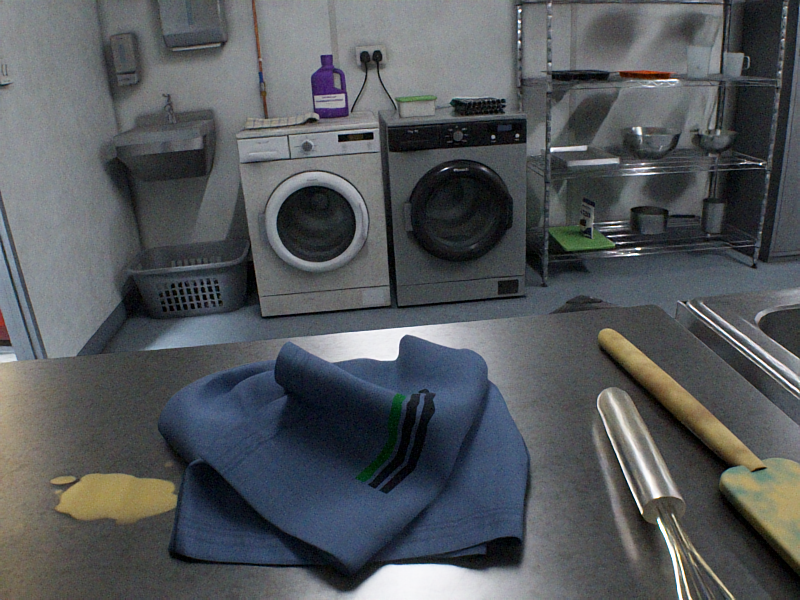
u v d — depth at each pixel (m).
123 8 2.766
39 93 2.167
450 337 0.522
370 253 2.727
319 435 0.362
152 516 0.334
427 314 2.751
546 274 2.941
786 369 0.427
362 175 2.591
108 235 2.776
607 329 0.484
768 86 2.892
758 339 0.475
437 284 2.791
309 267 2.679
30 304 2.025
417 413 0.338
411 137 2.523
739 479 0.312
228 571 0.294
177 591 0.283
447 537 0.301
